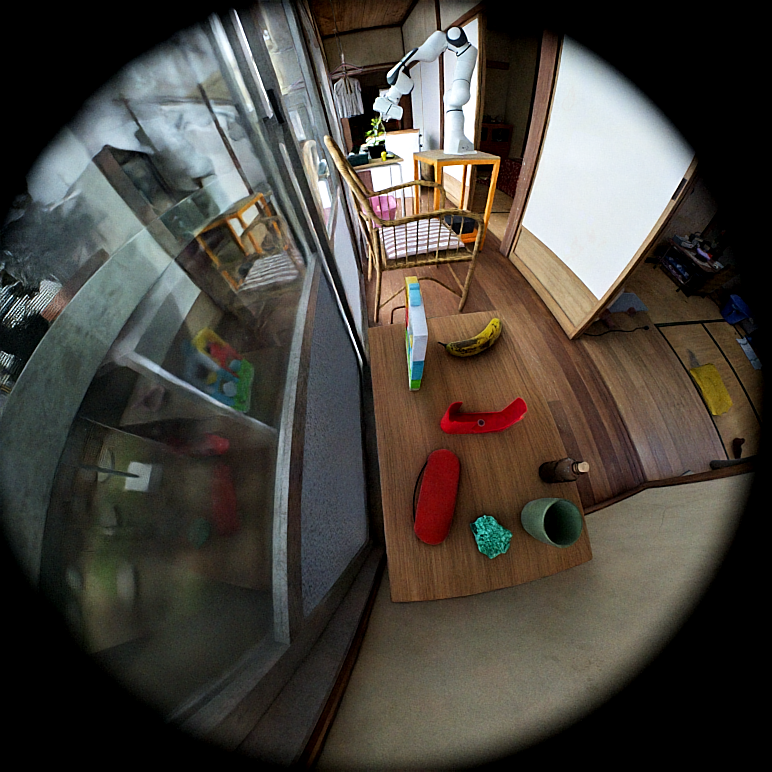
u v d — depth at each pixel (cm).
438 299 125.8
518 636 17.0
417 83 161.5
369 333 53.1
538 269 109.7
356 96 171.4
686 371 67.5
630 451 63.1
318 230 48.2
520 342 101.0
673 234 85.4
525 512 26.6
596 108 30.6
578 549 23.3
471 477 33.4
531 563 24.6
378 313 118.4
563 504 23.4
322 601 26.0
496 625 20.8
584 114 36.8
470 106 101.3
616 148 34.1
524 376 40.1
